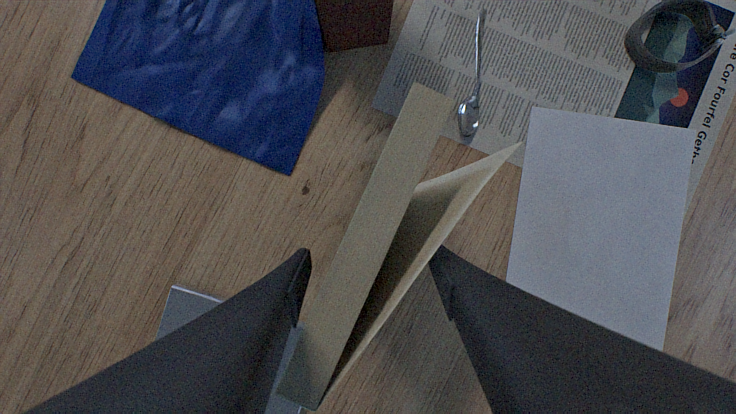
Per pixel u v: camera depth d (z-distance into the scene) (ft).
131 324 0.834
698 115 0.825
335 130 0.830
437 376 0.832
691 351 0.829
